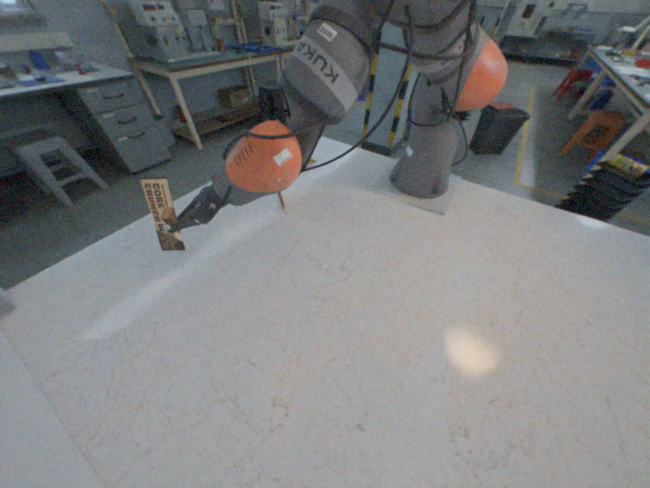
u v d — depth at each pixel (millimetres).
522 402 450
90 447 385
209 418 416
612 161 1771
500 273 664
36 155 1630
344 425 416
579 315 582
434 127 755
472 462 389
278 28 2927
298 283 617
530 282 646
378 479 371
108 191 2006
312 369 477
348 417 424
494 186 2282
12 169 1989
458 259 695
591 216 1909
